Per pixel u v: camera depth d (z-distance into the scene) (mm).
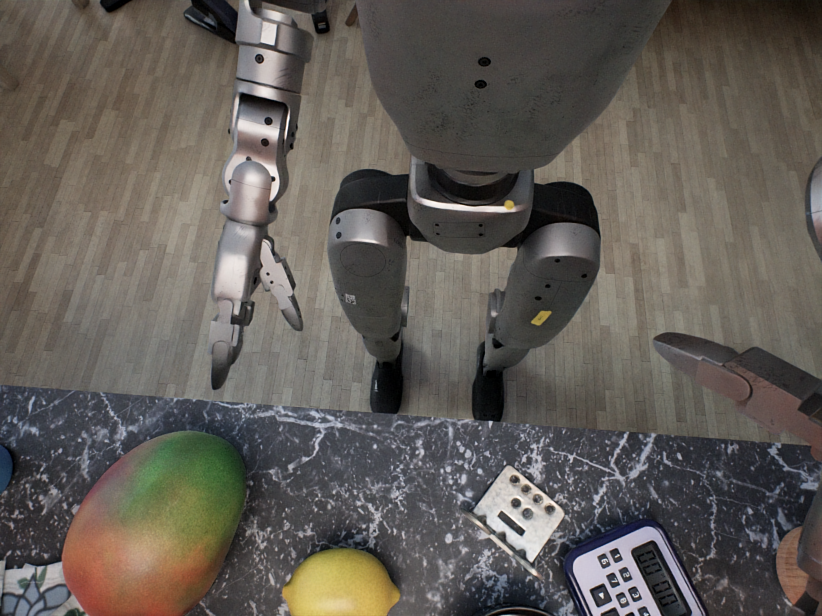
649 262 1366
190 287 1343
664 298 1328
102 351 1280
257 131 474
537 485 399
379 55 363
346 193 619
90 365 1267
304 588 328
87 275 1356
